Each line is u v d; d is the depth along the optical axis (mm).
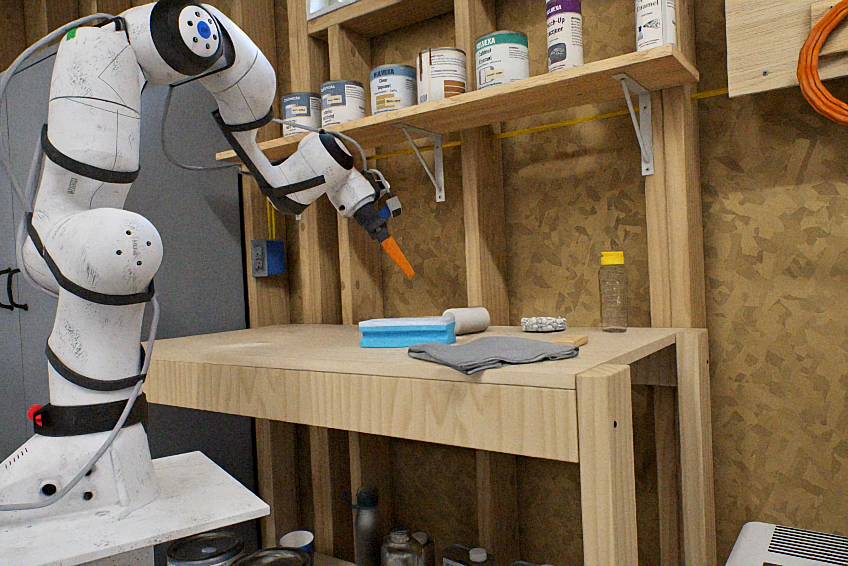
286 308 2034
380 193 1356
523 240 1553
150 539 720
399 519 1822
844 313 1176
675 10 1194
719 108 1284
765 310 1252
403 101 1422
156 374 1254
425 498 1764
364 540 1534
